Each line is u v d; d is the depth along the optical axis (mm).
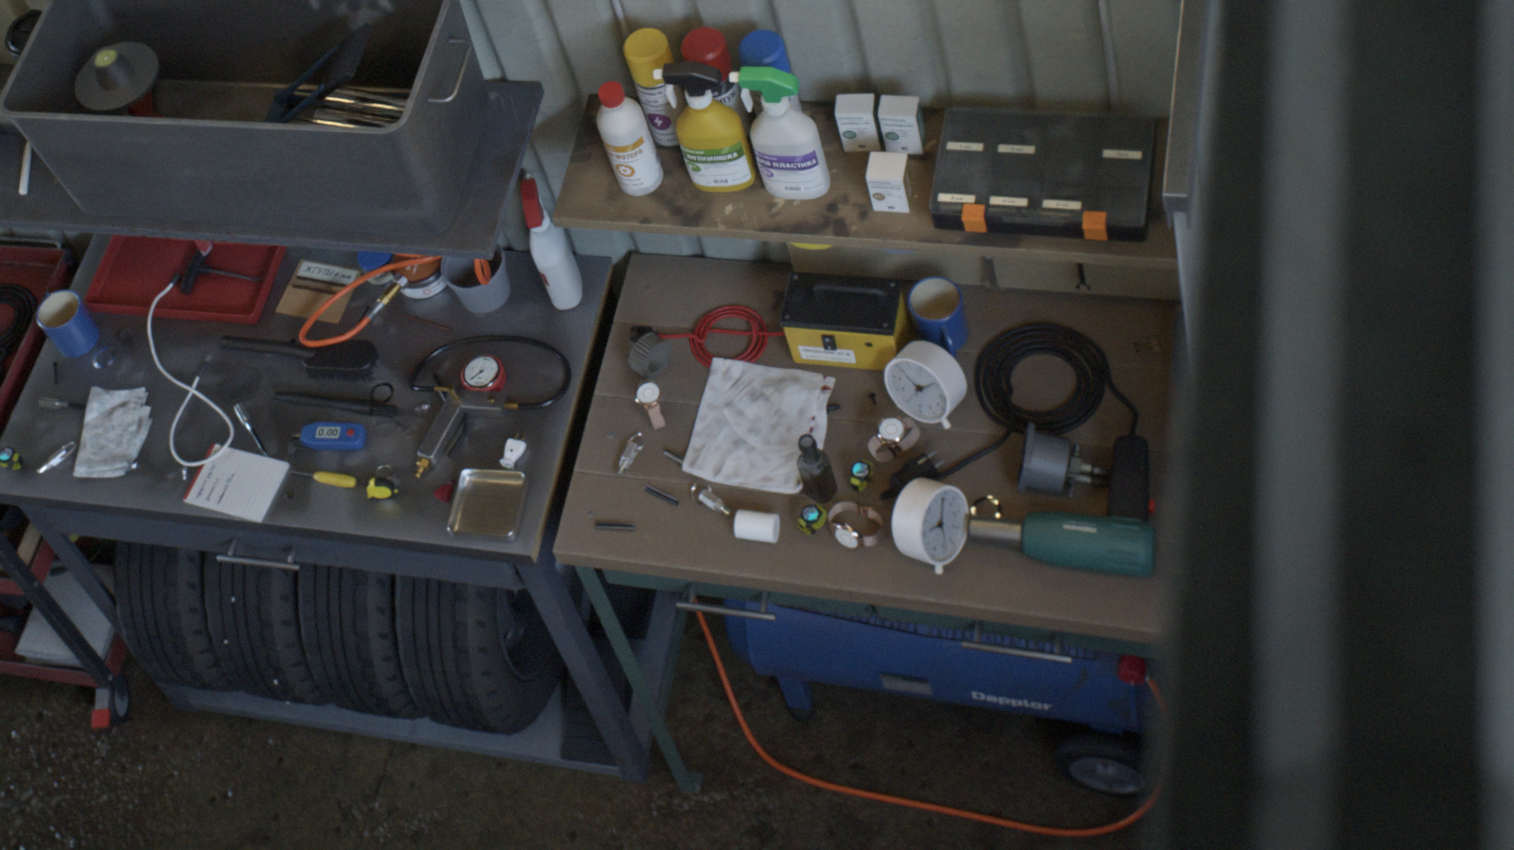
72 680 4411
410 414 3724
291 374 3845
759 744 4109
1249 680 252
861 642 3817
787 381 3528
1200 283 286
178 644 4091
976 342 3502
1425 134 244
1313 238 249
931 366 3361
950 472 3359
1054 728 3989
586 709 4165
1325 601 237
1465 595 231
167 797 4363
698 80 3132
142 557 4069
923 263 3563
